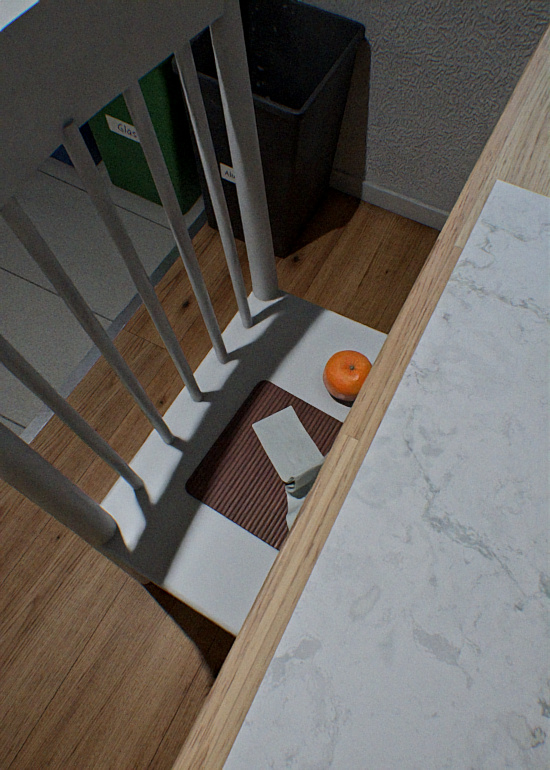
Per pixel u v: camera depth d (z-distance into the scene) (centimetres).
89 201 142.4
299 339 72.2
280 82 127.6
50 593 99.1
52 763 88.2
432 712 28.3
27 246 37.8
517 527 32.8
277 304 74.6
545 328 39.5
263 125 104.4
